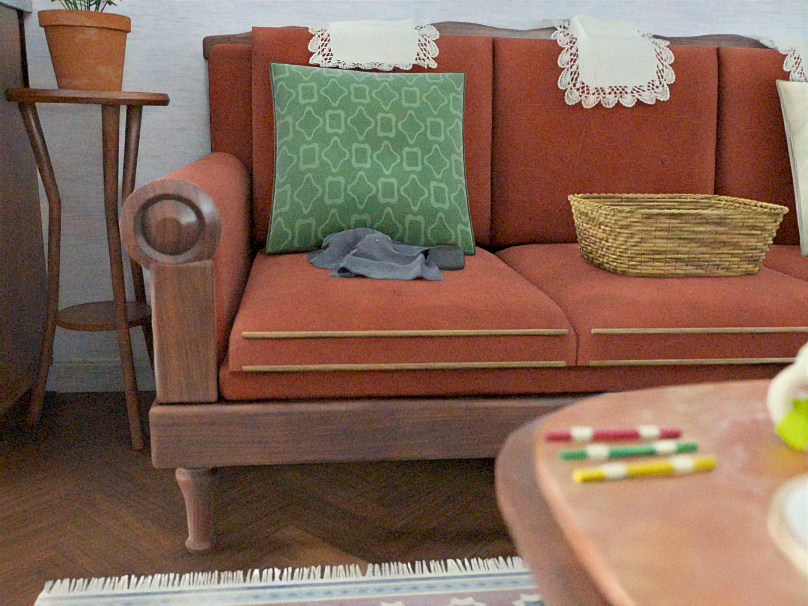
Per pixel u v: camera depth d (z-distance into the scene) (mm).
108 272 1850
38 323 1762
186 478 1184
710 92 1710
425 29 1696
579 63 1649
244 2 1741
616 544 454
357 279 1242
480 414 1191
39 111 1740
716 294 1246
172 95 1770
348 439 1172
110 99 1415
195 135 1798
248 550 1246
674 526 476
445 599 1127
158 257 1078
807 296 1261
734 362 1209
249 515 1353
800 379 583
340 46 1583
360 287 1198
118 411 1790
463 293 1197
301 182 1417
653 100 1670
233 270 1320
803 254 1584
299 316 1116
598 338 1174
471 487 1478
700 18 1888
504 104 1658
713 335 1199
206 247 1083
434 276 1269
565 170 1665
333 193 1408
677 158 1698
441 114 1490
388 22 1704
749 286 1289
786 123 1656
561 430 616
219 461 1153
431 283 1235
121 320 1548
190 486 1187
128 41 1729
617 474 532
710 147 1722
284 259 1406
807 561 427
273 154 1587
